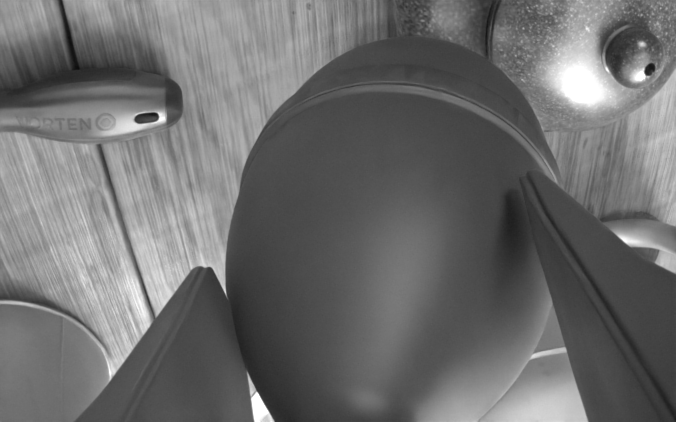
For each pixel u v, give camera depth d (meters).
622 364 0.053
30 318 0.290
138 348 0.080
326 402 0.081
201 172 0.283
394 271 0.084
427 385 0.083
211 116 0.269
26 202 0.272
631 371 0.050
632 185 0.346
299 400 0.083
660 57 0.177
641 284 0.058
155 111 0.236
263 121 0.276
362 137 0.094
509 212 0.092
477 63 0.116
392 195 0.088
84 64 0.243
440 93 0.101
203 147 0.276
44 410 0.250
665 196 0.357
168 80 0.241
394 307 0.083
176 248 0.303
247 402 0.095
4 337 0.274
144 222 0.291
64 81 0.228
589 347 0.067
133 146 0.269
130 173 0.276
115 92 0.230
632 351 0.052
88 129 0.232
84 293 0.307
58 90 0.226
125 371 0.076
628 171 0.339
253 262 0.093
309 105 0.106
